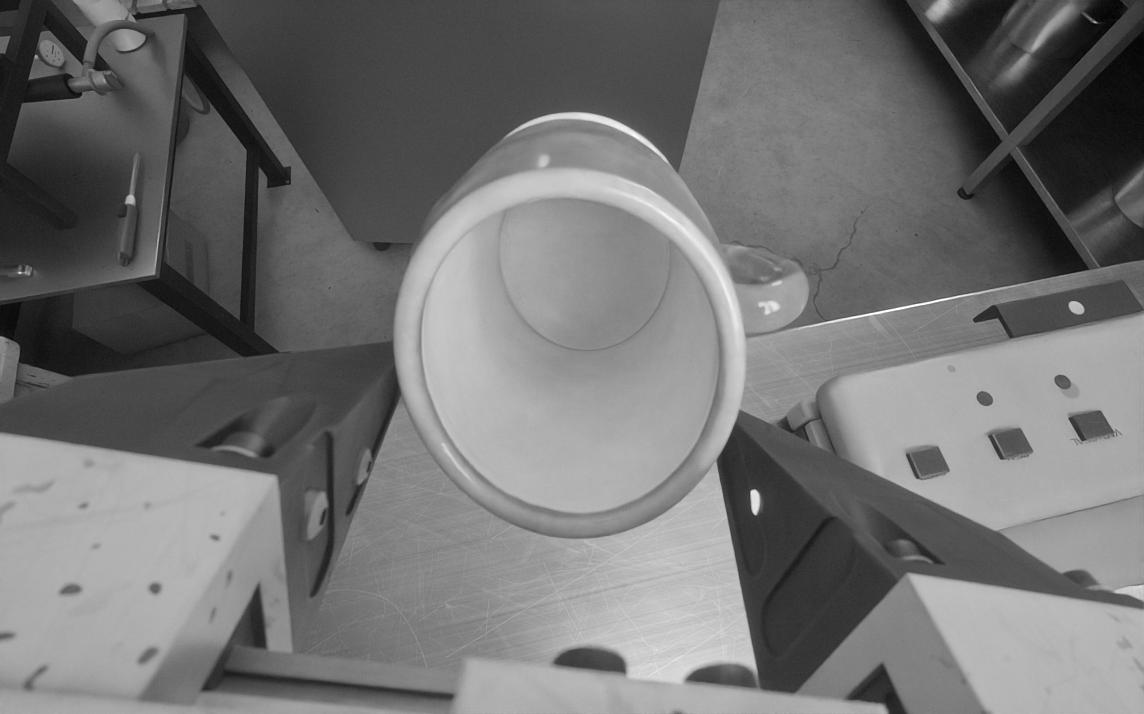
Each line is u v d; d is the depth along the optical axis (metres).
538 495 0.108
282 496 0.055
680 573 0.378
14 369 0.817
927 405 0.343
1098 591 0.072
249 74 0.914
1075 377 0.351
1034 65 1.439
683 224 0.080
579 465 0.119
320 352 0.097
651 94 0.922
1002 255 1.439
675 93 0.918
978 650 0.056
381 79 0.913
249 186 1.326
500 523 0.391
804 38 1.767
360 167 1.111
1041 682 0.054
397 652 0.358
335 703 0.052
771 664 0.085
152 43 1.086
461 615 0.367
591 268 0.180
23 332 1.287
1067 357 0.357
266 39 0.853
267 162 1.442
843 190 1.520
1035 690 0.053
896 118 1.631
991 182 1.536
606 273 0.180
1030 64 1.441
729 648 0.360
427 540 0.386
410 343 0.089
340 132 1.025
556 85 0.912
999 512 0.318
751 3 1.834
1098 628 0.062
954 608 0.060
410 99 0.949
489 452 0.110
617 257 0.178
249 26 0.834
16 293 0.858
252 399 0.072
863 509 0.085
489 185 0.079
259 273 1.397
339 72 0.904
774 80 1.690
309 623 0.076
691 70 0.877
